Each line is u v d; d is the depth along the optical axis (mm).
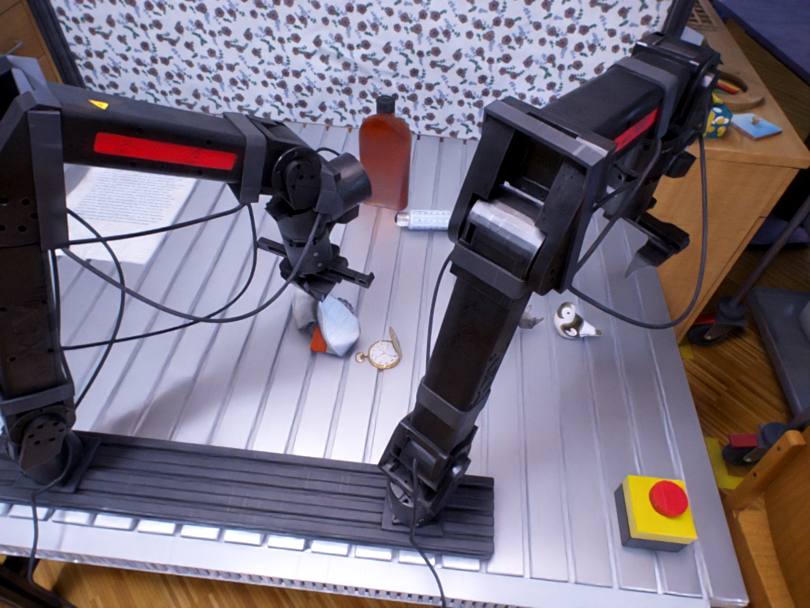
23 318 483
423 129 1212
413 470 548
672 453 756
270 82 1164
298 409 769
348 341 796
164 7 1068
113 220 986
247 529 637
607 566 642
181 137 473
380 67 1116
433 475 540
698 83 485
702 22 1732
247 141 516
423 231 1012
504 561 640
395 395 779
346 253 963
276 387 777
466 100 1152
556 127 360
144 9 1074
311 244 659
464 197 402
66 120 407
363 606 1322
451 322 457
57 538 633
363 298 897
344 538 635
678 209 1394
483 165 386
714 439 1671
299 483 656
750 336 1951
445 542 621
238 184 575
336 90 1163
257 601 1317
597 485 707
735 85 1473
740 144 1278
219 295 884
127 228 974
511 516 675
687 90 484
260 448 715
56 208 420
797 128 2929
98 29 1113
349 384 787
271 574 620
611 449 741
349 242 982
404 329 858
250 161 529
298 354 816
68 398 569
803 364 1549
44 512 648
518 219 388
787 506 900
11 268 450
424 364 816
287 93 1179
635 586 629
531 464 721
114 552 626
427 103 1165
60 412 571
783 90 3209
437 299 903
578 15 1008
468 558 640
